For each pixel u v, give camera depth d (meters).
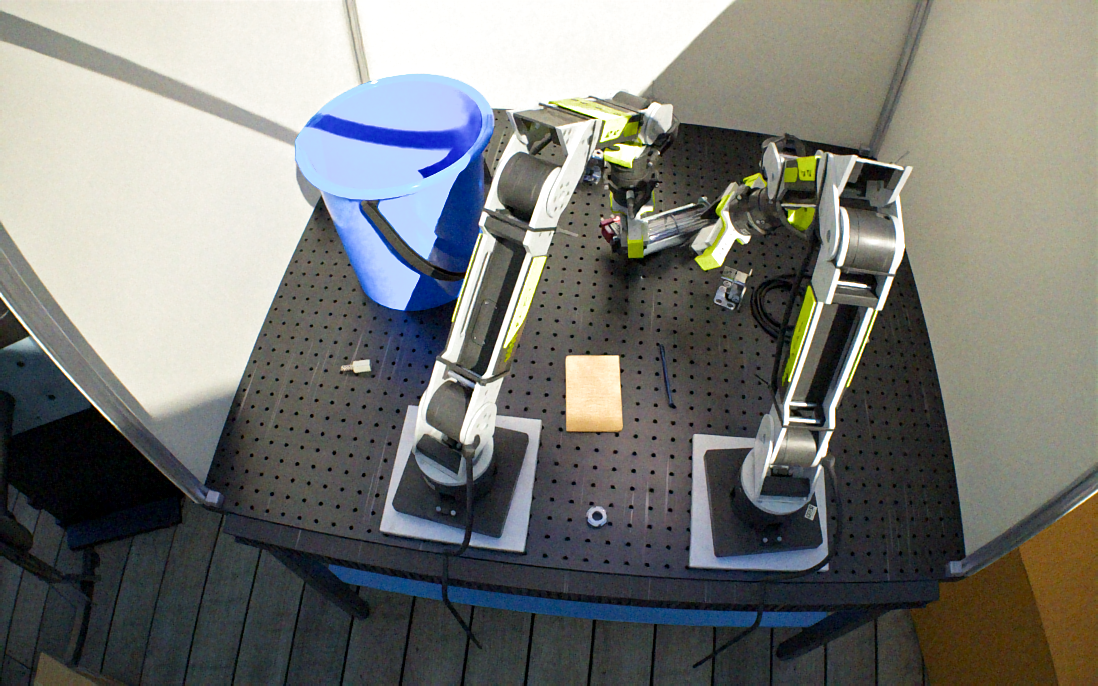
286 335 0.974
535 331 0.983
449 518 0.790
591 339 0.976
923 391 0.927
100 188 0.556
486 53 1.190
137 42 0.560
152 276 0.678
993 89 0.762
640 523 0.817
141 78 0.585
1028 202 0.692
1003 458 0.719
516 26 1.135
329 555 0.784
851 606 0.763
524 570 0.783
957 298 0.894
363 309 1.004
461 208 0.879
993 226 0.787
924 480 0.842
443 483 0.748
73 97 0.480
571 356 0.954
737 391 0.928
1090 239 0.557
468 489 0.692
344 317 0.995
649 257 1.069
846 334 0.635
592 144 0.662
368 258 0.905
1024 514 0.647
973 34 0.801
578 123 0.627
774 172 0.769
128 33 0.540
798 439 0.694
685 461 0.866
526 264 0.666
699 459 0.856
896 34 1.022
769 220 0.848
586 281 1.038
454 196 0.848
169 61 0.630
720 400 0.920
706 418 0.903
